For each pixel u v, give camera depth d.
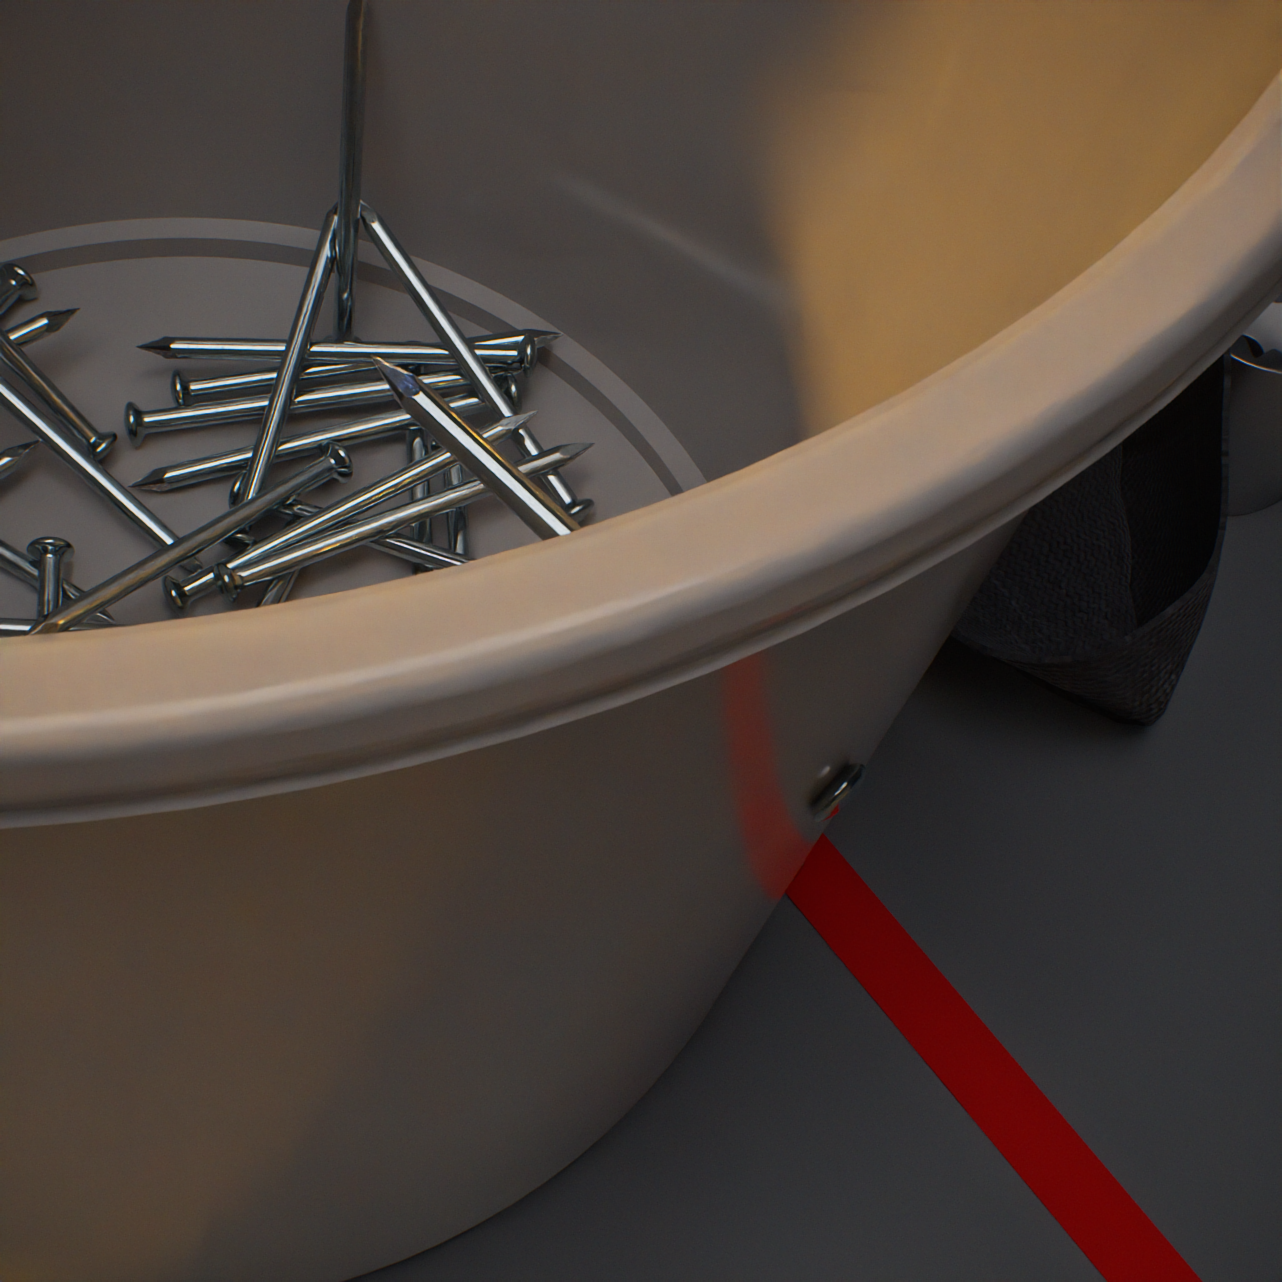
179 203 0.457
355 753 0.146
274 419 0.428
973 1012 0.402
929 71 0.334
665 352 0.435
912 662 0.241
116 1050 0.222
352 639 0.144
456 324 0.437
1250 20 0.231
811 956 0.404
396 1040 0.243
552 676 0.147
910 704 0.432
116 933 0.192
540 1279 0.371
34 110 0.431
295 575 0.420
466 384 0.441
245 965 0.206
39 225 0.453
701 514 0.151
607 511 0.441
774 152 0.380
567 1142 0.349
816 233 0.377
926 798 0.423
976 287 0.324
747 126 0.384
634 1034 0.306
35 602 0.419
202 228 0.459
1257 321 0.455
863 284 0.367
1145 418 0.170
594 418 0.452
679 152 0.402
